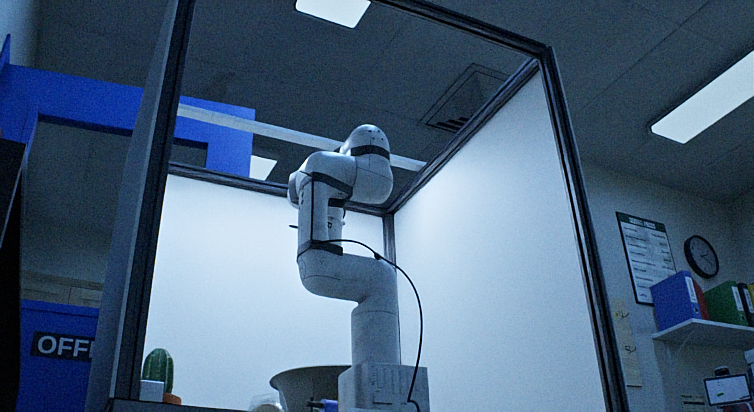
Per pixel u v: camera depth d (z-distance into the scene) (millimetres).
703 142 3981
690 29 3112
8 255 813
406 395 984
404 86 3430
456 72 3349
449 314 1757
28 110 2149
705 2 2957
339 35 3089
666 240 4129
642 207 4191
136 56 3142
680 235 4252
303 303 1931
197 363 1707
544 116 1541
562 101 1475
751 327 3659
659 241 4088
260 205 2024
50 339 1830
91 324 1897
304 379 1515
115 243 1423
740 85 3384
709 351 3844
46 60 3124
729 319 3740
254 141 3802
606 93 3534
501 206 1634
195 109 1733
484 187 1723
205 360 1721
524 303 1473
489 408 1510
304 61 3235
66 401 1766
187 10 1120
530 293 1461
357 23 3026
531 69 1590
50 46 3043
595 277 1251
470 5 2952
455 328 1716
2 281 885
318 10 2849
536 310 1429
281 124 3672
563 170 1392
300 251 1100
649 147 4010
